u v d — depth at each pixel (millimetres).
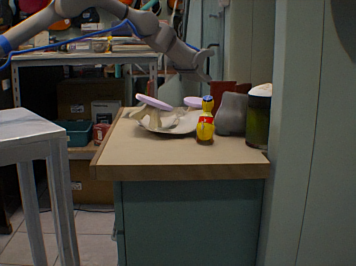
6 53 737
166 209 707
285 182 632
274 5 1004
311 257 684
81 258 1604
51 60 1729
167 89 3307
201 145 721
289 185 634
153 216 709
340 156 625
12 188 2107
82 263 1565
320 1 548
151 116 785
